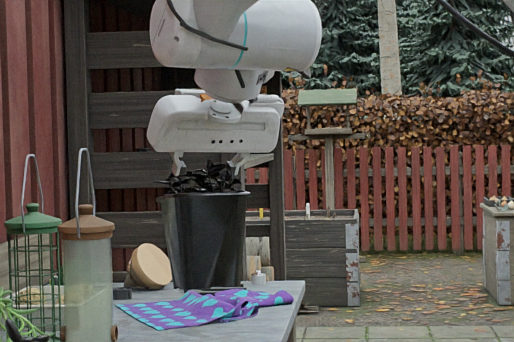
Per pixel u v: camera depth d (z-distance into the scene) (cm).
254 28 130.4
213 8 124.1
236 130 153.3
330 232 680.6
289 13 133.4
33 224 157.6
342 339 574.5
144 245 221.1
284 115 1010.5
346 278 680.7
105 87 301.4
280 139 375.5
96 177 257.1
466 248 931.5
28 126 229.5
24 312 152.2
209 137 151.9
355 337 578.9
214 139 152.4
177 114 146.5
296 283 224.3
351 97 888.6
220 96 146.0
